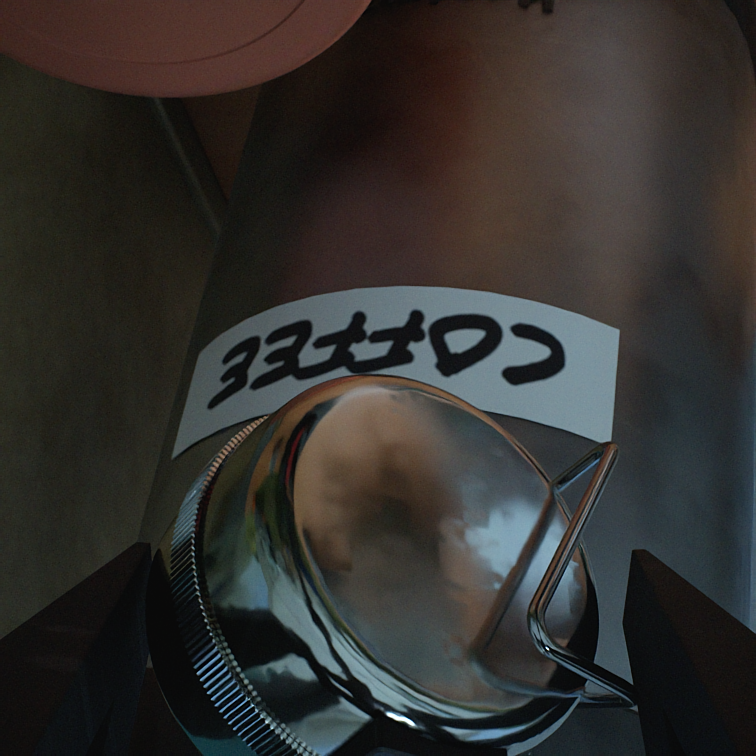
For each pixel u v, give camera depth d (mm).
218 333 369
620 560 315
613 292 349
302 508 147
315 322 344
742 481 363
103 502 493
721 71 420
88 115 486
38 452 453
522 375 329
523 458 168
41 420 455
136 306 519
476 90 376
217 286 387
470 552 156
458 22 391
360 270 349
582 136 371
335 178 371
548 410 326
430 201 356
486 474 163
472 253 347
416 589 149
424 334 334
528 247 349
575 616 160
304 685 143
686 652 148
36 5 363
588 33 392
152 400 530
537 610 149
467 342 332
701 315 366
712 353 364
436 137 368
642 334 348
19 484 441
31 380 450
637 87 388
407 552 151
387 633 145
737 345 379
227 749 153
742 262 397
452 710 145
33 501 449
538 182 360
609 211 362
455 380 327
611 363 338
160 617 157
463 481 161
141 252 524
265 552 145
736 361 376
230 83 375
